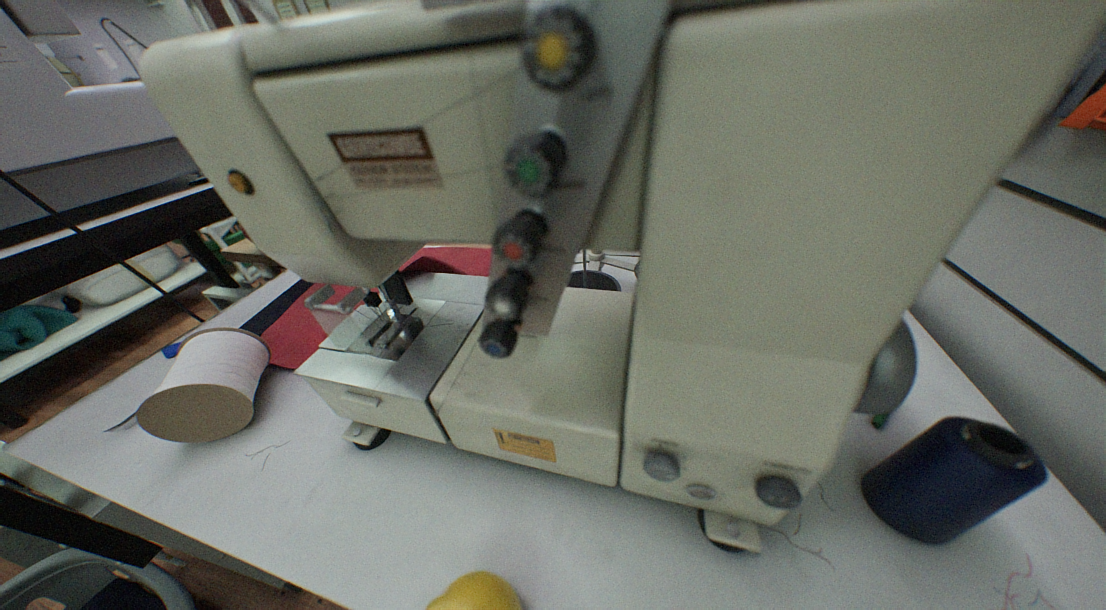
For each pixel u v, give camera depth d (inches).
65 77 76.51
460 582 9.10
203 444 16.19
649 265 7.08
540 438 11.04
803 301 6.54
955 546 10.34
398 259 12.63
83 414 18.59
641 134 5.99
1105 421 11.15
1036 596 9.32
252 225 10.40
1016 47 4.01
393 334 14.24
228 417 15.95
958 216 5.09
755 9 4.56
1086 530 10.33
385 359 13.28
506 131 6.61
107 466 15.75
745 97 5.00
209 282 95.74
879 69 4.44
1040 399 12.89
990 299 14.95
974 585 9.62
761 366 7.59
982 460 8.38
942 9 4.00
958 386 14.58
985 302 15.06
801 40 4.49
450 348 13.39
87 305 73.65
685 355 8.05
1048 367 12.71
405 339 14.12
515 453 12.36
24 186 17.32
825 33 4.39
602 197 7.08
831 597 9.72
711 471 9.39
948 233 5.25
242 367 16.66
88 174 19.27
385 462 14.48
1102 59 10.50
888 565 10.15
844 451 12.91
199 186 24.18
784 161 5.32
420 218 8.92
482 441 12.51
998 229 14.72
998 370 14.38
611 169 6.59
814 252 5.97
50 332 65.95
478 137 6.85
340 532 12.45
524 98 5.71
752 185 5.64
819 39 4.43
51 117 17.75
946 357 15.82
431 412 12.15
